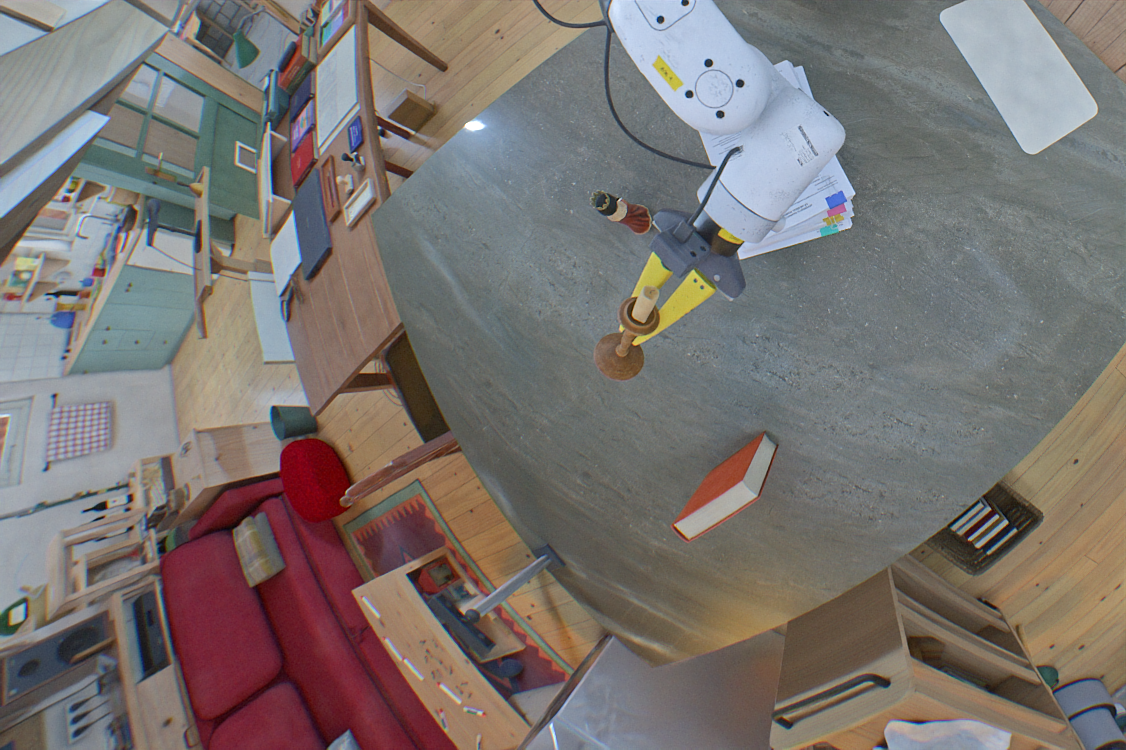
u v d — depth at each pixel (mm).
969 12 980
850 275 734
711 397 626
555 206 756
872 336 687
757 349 670
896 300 716
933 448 597
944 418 622
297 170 750
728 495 408
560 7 1957
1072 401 626
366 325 626
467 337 611
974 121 868
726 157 337
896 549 501
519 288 675
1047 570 926
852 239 763
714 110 294
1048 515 1058
